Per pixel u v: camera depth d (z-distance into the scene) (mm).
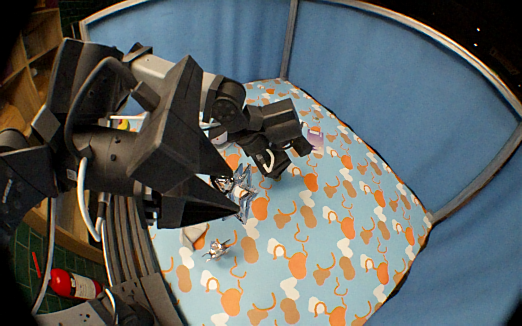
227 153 622
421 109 470
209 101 253
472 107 275
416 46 372
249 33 767
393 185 609
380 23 441
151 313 220
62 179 72
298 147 397
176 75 99
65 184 79
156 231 405
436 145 447
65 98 56
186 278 342
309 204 526
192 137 83
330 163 645
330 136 750
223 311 304
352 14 516
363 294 347
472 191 313
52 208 68
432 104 419
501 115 176
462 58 242
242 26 725
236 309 313
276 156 402
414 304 215
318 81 884
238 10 641
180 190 114
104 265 748
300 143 396
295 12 740
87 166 85
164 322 223
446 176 438
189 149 76
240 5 624
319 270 396
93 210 819
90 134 89
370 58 566
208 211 170
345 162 658
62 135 60
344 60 686
